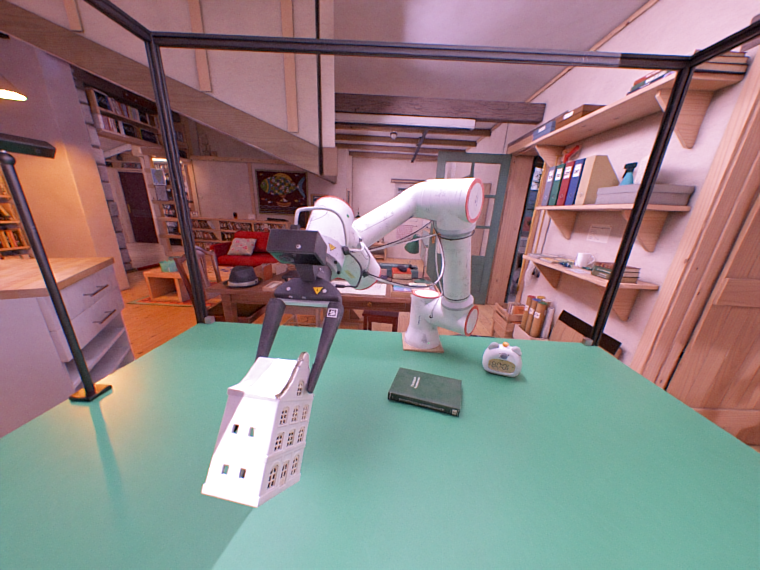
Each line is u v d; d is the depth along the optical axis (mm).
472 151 5206
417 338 1072
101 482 521
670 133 926
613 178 1721
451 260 841
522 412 768
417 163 6935
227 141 6324
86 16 1473
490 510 508
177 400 744
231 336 1114
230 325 1213
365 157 6900
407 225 7382
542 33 1980
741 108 1173
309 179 6234
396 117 2816
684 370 1514
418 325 1065
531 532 476
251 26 1472
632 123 1729
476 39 2087
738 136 1179
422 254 7232
